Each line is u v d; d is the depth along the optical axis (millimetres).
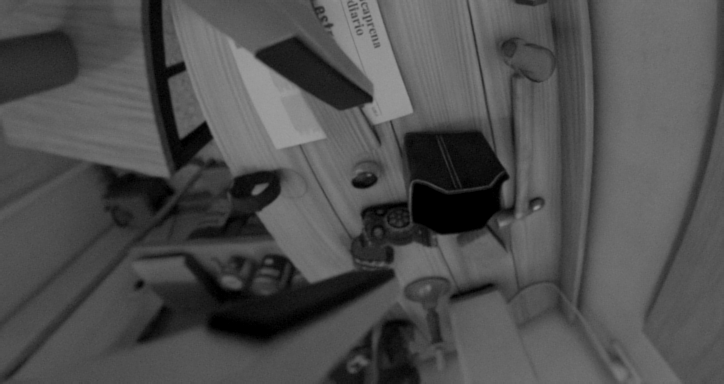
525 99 337
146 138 217
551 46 371
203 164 924
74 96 177
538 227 403
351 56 293
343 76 55
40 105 154
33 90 123
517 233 390
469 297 353
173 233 709
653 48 225
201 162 922
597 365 292
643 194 240
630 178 265
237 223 860
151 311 360
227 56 256
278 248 535
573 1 307
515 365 214
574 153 352
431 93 328
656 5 214
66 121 170
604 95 311
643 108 244
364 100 63
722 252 121
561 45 352
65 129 169
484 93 354
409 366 244
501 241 371
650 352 183
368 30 297
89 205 581
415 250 337
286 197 280
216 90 252
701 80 171
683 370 122
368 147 292
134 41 213
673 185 197
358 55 295
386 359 238
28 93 118
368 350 232
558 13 345
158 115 231
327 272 298
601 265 323
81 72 182
